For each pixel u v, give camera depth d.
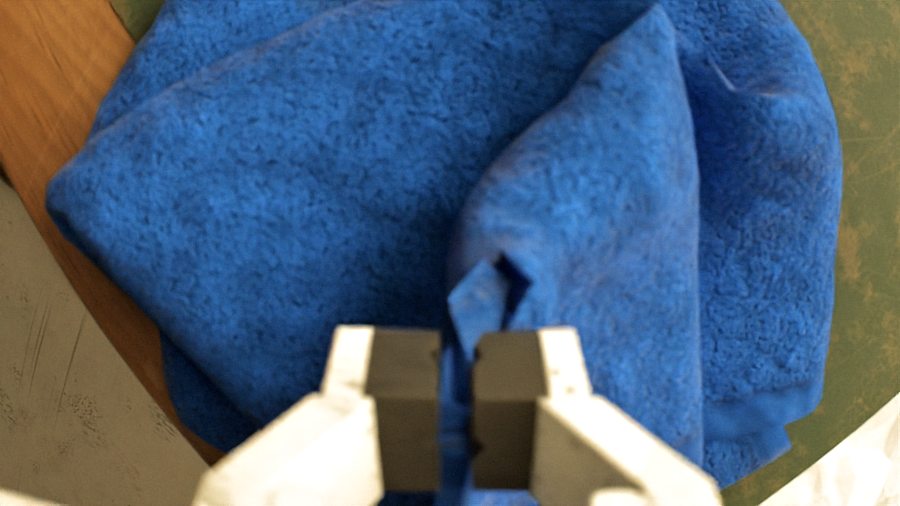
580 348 0.138
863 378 0.199
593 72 0.132
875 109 0.193
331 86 0.147
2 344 0.316
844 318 0.196
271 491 0.069
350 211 0.150
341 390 0.087
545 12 0.149
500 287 0.109
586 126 0.127
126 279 0.133
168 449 0.331
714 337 0.174
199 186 0.136
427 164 0.153
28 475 0.321
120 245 0.130
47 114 0.169
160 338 0.165
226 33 0.156
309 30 0.148
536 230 0.118
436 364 0.093
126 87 0.152
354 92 0.148
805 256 0.171
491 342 0.098
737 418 0.175
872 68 0.192
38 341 0.319
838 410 0.199
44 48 0.167
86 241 0.130
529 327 0.109
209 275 0.136
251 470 0.071
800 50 0.163
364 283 0.151
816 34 0.189
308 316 0.146
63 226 0.143
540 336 0.101
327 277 0.148
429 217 0.154
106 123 0.151
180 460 0.332
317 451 0.077
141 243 0.131
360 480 0.088
